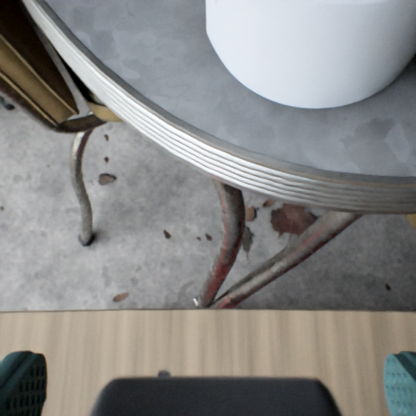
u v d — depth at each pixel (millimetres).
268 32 306
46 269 1109
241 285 692
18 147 1204
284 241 1118
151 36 388
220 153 365
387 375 162
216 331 418
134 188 1165
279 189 386
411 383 145
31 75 601
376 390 402
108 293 1089
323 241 533
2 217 1149
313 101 356
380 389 403
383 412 398
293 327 418
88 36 389
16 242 1130
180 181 1168
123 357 413
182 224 1135
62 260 1115
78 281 1099
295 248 580
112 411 63
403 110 364
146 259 1111
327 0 268
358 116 363
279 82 345
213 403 65
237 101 370
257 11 297
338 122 362
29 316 425
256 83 359
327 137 359
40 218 1147
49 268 1110
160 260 1110
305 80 334
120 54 384
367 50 306
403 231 1120
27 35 613
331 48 302
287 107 367
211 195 1156
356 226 1126
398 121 361
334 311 421
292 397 66
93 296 1088
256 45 324
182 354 413
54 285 1098
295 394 67
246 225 1131
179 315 423
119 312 425
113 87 384
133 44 387
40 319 424
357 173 350
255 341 415
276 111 366
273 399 66
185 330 419
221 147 358
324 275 1092
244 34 324
